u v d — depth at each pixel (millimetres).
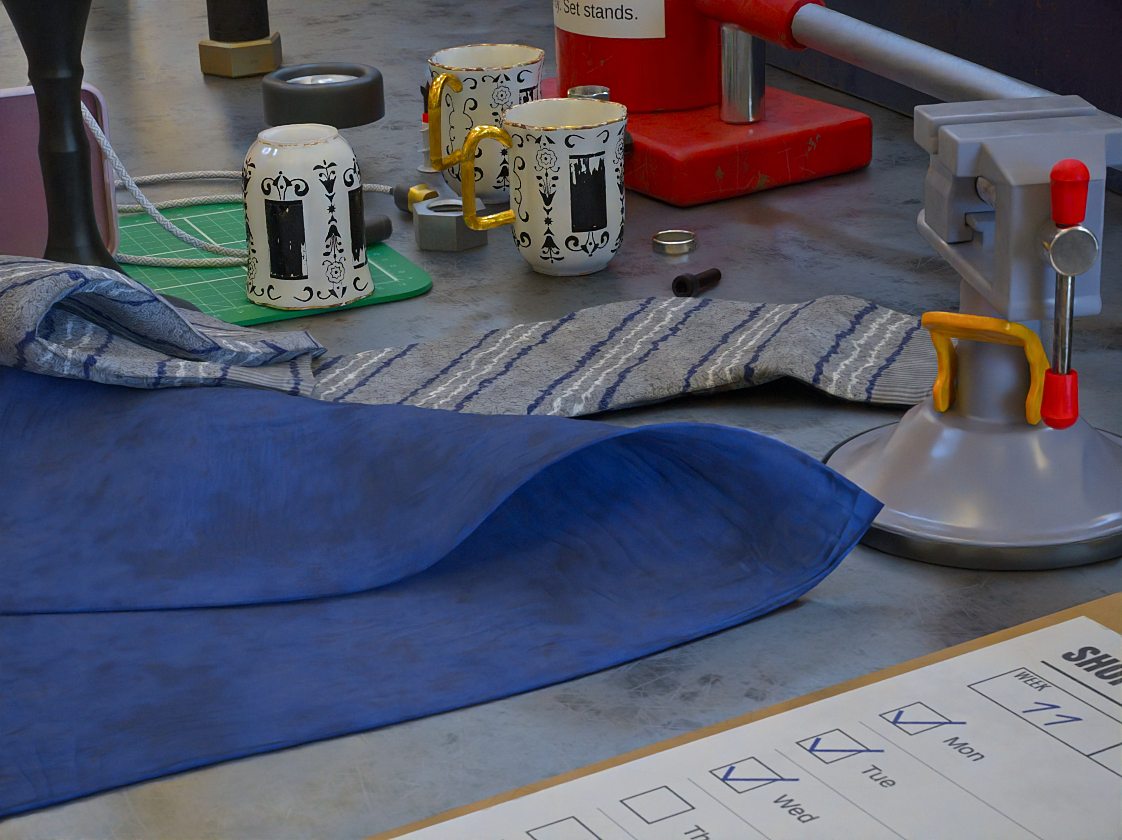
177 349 843
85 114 986
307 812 600
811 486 720
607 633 685
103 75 1405
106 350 816
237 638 692
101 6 1605
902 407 847
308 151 954
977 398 750
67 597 717
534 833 579
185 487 756
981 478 736
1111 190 1099
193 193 1153
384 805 602
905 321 911
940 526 731
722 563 721
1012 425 747
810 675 660
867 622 690
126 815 602
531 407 842
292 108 1162
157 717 647
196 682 666
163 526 748
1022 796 587
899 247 1031
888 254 1022
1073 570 718
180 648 687
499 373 872
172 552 738
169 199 1144
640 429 708
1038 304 698
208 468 758
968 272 732
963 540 723
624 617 694
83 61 1443
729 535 729
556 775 613
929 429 753
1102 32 1083
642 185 1114
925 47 1013
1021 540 720
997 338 728
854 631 685
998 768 600
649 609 698
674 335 906
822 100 1286
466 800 603
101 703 656
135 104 1333
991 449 739
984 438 741
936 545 723
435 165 1086
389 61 1414
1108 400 851
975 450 740
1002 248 698
